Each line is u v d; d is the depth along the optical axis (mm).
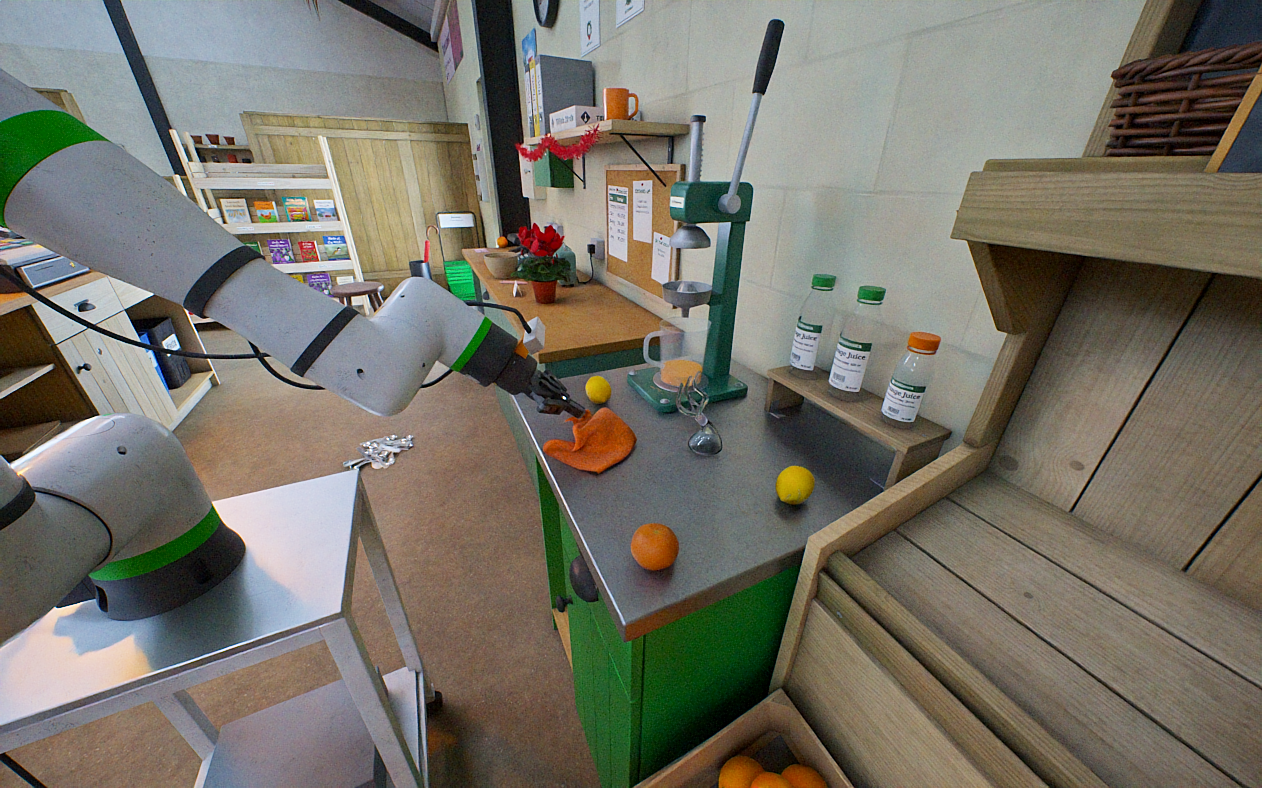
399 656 1368
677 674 653
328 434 2497
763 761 677
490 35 2619
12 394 1776
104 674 517
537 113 1752
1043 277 517
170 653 541
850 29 768
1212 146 311
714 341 1042
